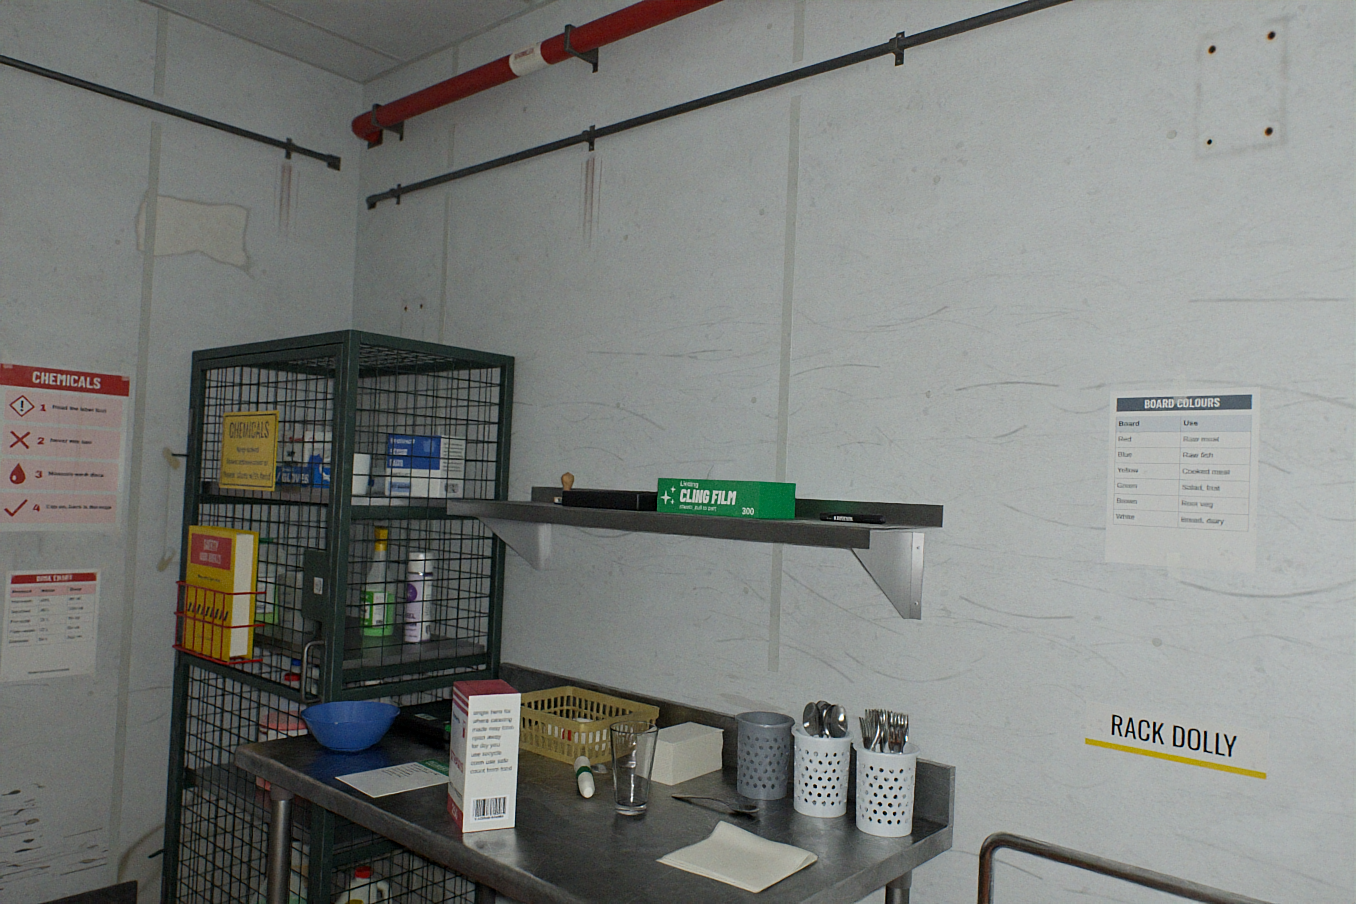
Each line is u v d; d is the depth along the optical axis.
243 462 2.529
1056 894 1.629
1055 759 1.641
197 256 2.809
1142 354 1.583
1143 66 1.605
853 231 1.951
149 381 2.716
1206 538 1.507
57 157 2.540
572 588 2.430
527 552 2.460
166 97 2.740
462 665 2.505
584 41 2.369
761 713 1.916
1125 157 1.616
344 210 3.153
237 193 2.893
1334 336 1.413
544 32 2.610
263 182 2.952
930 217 1.842
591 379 2.424
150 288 2.712
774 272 2.073
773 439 2.053
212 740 2.860
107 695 2.647
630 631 2.294
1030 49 1.731
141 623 2.709
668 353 2.260
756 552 2.067
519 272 2.628
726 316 2.153
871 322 1.914
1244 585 1.472
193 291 2.802
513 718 1.617
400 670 2.352
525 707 2.088
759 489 1.845
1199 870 1.492
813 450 1.987
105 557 2.638
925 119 1.859
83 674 2.602
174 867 2.705
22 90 2.480
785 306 2.047
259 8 2.702
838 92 1.991
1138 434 1.579
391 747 2.061
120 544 2.666
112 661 2.655
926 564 1.812
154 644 2.735
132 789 2.697
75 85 2.553
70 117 2.561
